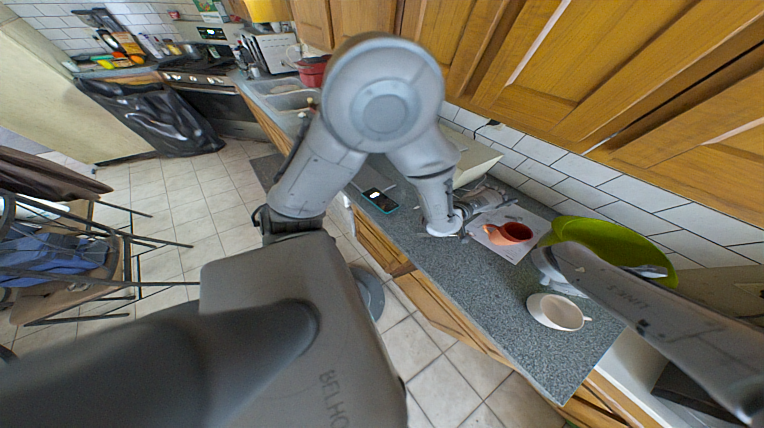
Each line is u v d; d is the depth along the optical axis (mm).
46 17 1544
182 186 1925
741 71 212
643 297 183
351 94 118
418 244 610
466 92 457
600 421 652
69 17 1590
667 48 227
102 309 1217
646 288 190
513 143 690
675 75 240
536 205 726
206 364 59
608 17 249
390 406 151
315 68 894
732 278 481
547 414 959
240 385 70
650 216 525
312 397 153
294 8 768
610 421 597
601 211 605
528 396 999
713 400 376
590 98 297
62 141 1713
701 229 469
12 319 808
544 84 334
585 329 469
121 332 56
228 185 1947
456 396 994
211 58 1907
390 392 157
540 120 363
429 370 1058
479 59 392
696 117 239
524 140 657
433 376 1042
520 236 572
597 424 678
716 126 232
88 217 1190
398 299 1289
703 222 460
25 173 1029
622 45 253
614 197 561
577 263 264
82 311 1208
